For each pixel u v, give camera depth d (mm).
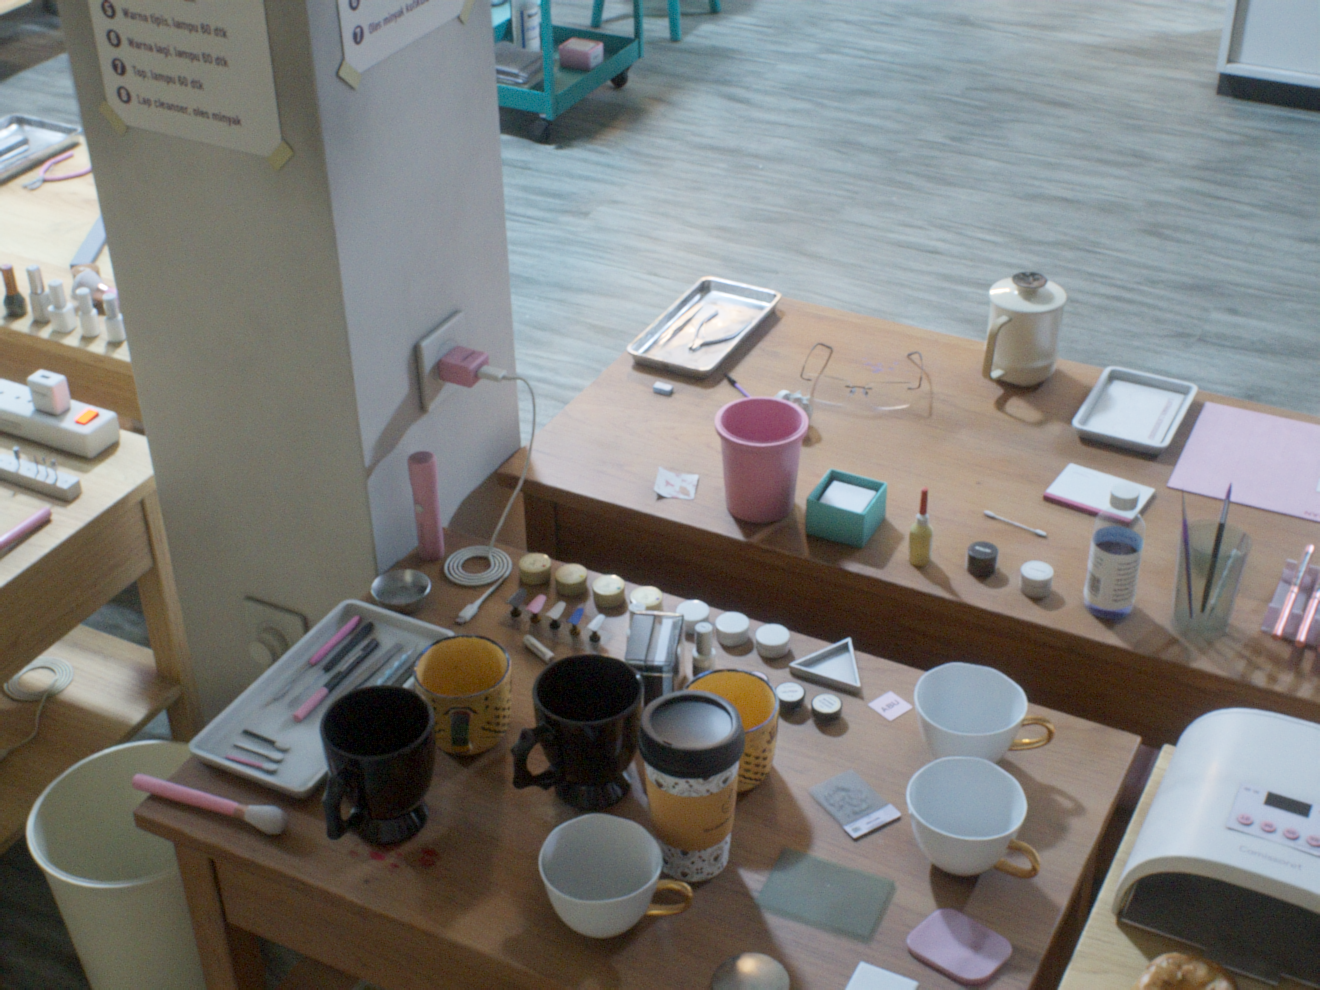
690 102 4179
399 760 1526
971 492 2037
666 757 1467
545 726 1566
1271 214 3646
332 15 1644
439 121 1842
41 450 2140
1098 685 1877
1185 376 3125
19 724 2223
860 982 1459
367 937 1605
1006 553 1940
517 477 2080
